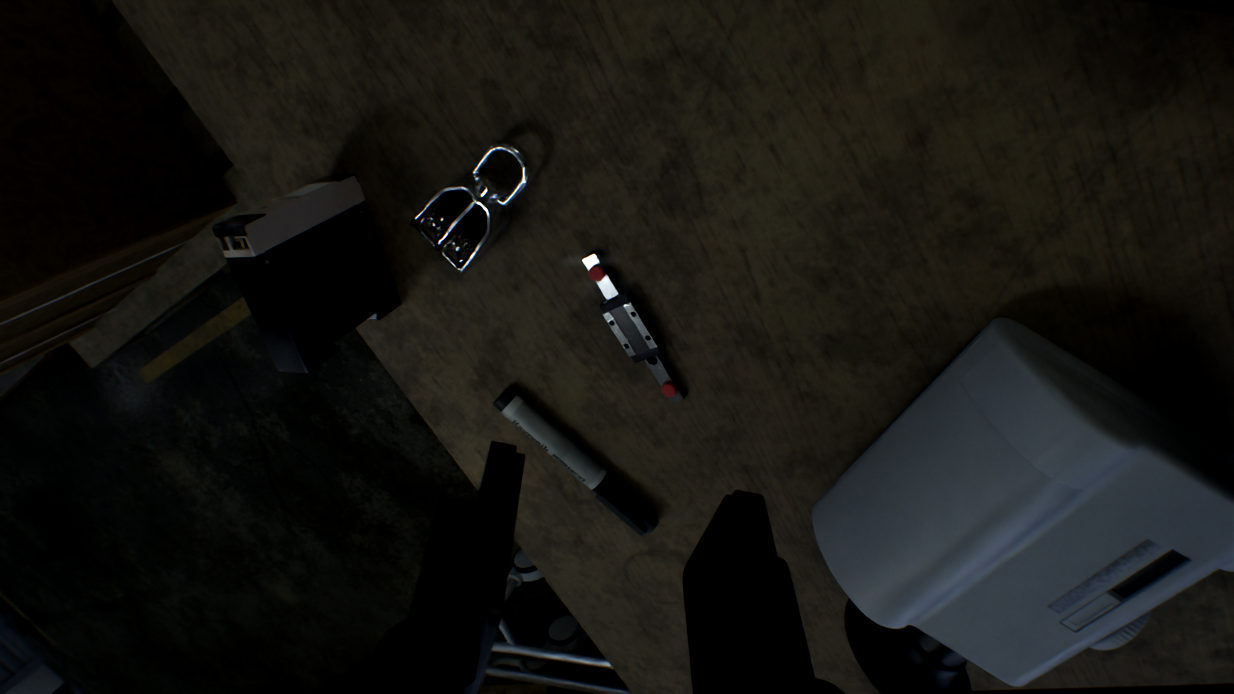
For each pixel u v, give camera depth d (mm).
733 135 318
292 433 2115
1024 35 258
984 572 314
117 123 1322
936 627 338
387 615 2495
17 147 1174
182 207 1375
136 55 1372
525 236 388
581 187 360
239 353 2004
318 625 2753
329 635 2763
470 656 106
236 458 2316
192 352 2089
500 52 338
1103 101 260
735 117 313
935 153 290
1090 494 281
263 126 416
